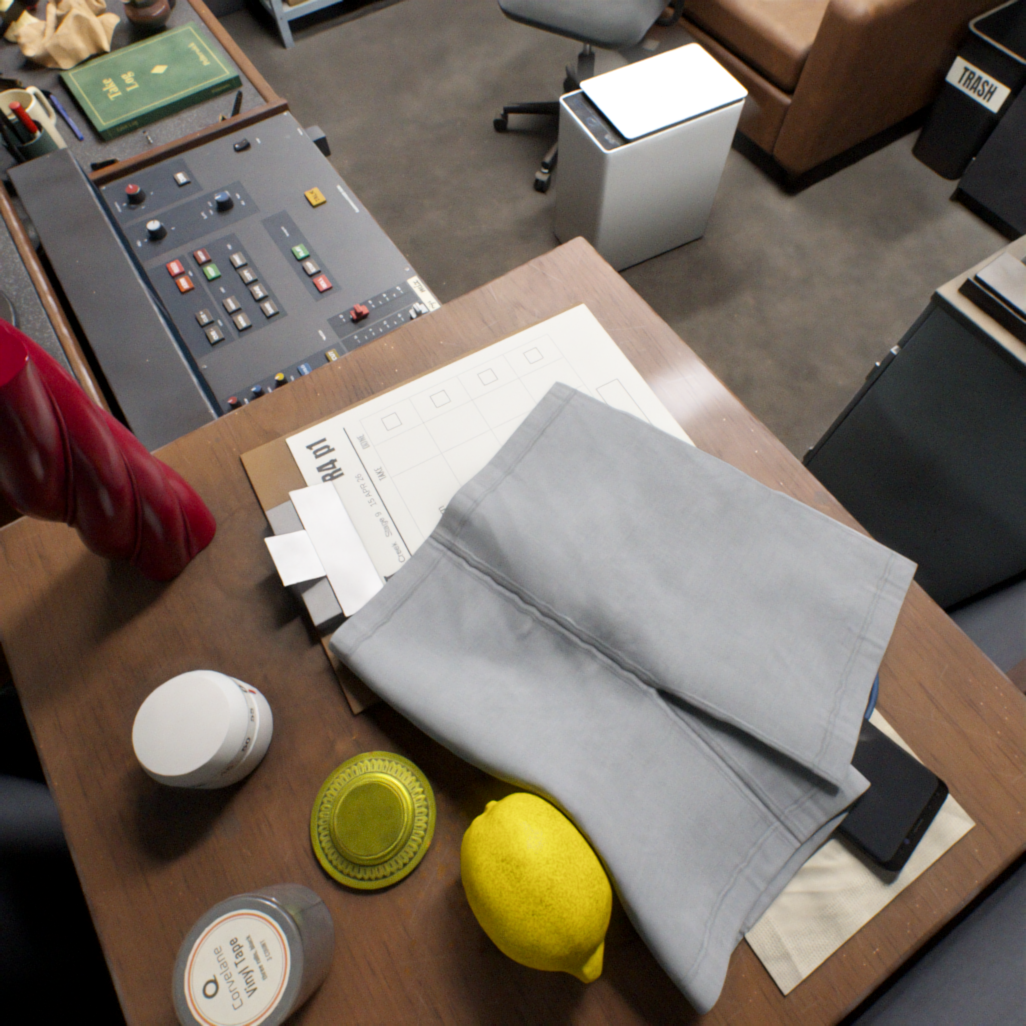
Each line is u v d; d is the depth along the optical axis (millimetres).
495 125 2312
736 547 468
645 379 533
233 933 328
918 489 1378
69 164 1005
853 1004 360
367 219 1053
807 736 396
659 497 481
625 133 1628
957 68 1988
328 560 455
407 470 496
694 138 1725
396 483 491
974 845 391
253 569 469
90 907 384
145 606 459
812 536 471
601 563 446
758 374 1889
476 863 334
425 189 2221
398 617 444
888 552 466
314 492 481
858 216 2144
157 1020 360
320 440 508
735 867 383
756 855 386
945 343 1149
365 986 366
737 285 2029
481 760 376
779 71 1948
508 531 456
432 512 481
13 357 300
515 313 563
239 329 957
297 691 433
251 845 395
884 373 1296
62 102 1279
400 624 442
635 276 2049
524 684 426
